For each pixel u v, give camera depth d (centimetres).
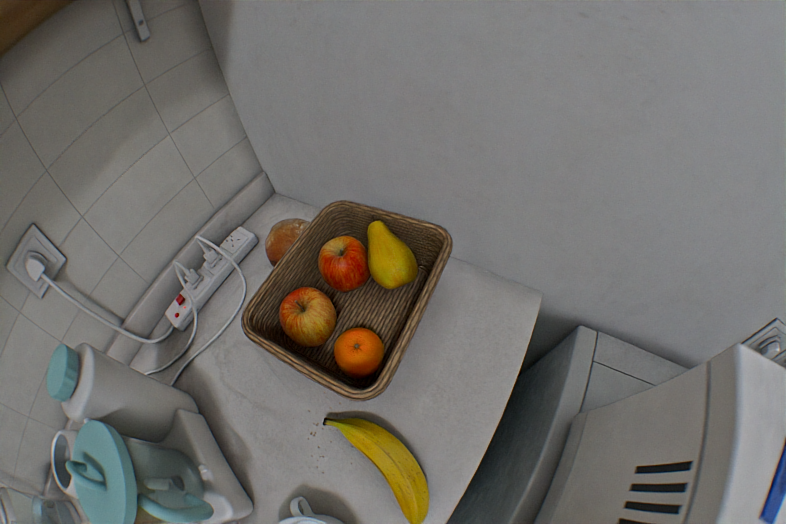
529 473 25.7
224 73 36.5
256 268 46.8
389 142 33.9
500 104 23.0
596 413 22.1
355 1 20.2
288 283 37.2
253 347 37.8
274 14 24.2
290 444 29.3
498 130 25.3
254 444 29.2
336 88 30.7
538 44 16.7
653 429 12.4
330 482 26.4
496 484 33.5
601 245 27.8
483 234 37.8
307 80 31.4
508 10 15.5
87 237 25.5
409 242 40.9
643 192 20.2
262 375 35.1
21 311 14.6
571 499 17.0
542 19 14.7
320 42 25.9
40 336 18.2
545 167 25.4
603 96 16.7
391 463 24.9
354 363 30.7
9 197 10.6
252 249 49.7
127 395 19.1
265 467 27.3
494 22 17.0
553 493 20.7
